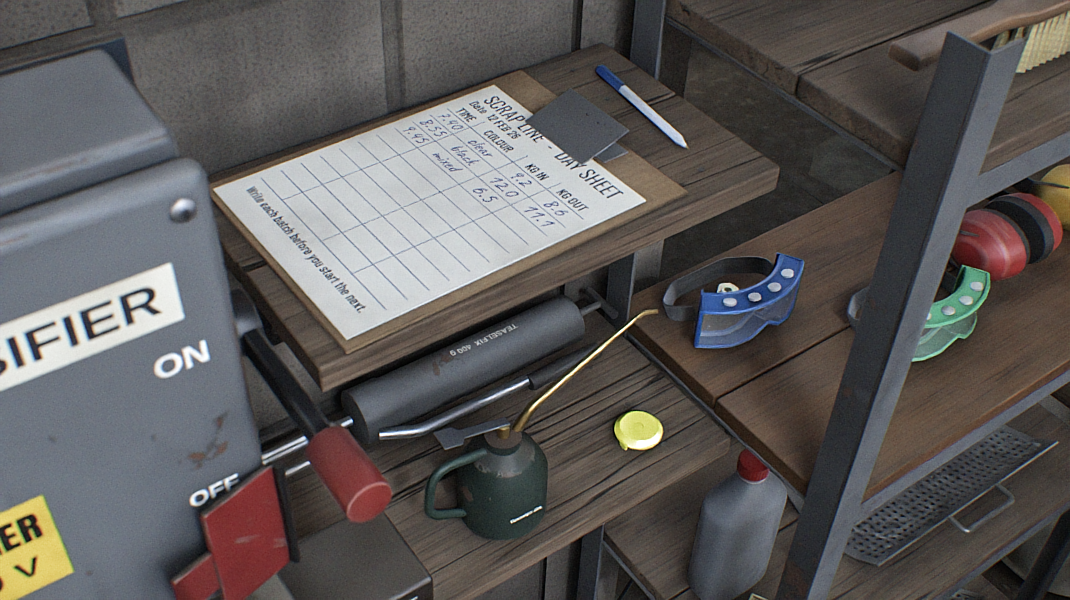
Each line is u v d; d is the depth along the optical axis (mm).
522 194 920
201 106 900
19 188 450
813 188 3085
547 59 1092
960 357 1261
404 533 1090
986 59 765
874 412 1002
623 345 1288
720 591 1457
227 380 547
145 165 477
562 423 1199
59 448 510
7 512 513
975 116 796
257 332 590
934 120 820
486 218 896
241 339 590
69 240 452
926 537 1570
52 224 447
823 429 1177
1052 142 908
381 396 1143
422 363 1179
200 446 562
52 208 450
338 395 1203
